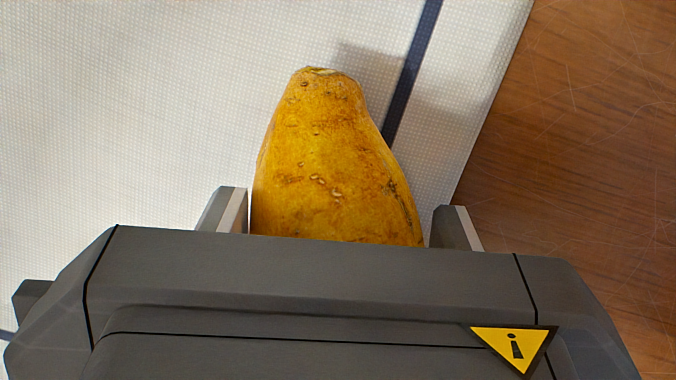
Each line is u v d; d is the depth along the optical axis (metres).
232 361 0.113
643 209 0.220
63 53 0.204
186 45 0.201
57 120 0.215
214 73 0.205
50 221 0.234
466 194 0.221
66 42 0.203
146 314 0.120
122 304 0.121
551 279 0.143
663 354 0.249
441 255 0.145
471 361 0.122
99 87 0.209
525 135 0.210
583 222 0.224
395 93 0.205
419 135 0.211
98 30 0.200
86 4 0.197
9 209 0.233
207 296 0.123
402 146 0.213
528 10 0.191
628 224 0.223
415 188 0.220
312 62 0.201
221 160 0.219
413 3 0.191
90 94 0.210
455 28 0.194
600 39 0.194
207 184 0.224
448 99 0.205
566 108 0.205
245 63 0.203
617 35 0.193
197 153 0.218
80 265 0.130
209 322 0.120
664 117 0.205
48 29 0.201
